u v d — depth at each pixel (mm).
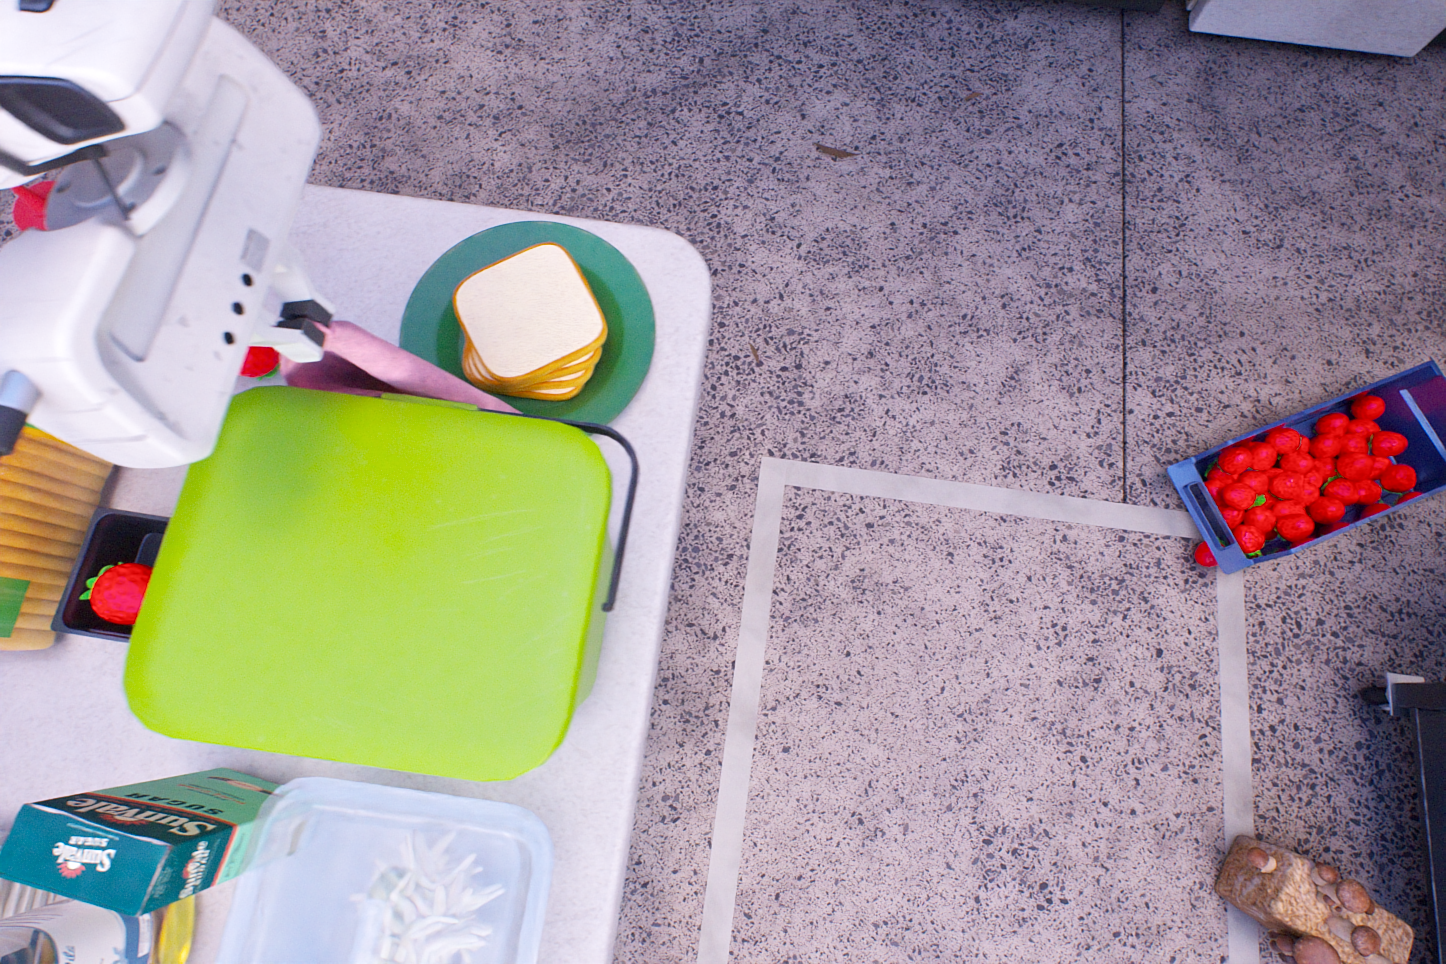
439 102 1641
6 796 589
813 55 1685
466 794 593
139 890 416
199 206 318
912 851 1265
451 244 719
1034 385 1486
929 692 1332
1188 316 1529
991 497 1425
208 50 322
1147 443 1457
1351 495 1366
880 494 1424
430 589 410
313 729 391
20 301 265
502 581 412
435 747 389
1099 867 1262
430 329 678
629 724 608
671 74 1667
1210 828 1279
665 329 699
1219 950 1231
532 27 1695
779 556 1392
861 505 1418
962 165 1615
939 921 1238
